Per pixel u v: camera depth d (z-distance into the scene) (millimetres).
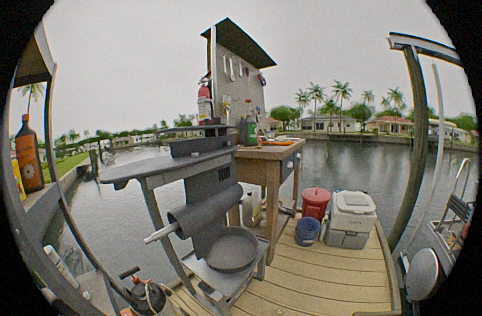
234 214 923
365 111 24050
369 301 268
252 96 1204
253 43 880
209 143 442
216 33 722
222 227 718
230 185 559
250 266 499
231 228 722
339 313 302
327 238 875
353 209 735
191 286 555
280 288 606
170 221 398
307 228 1087
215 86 474
